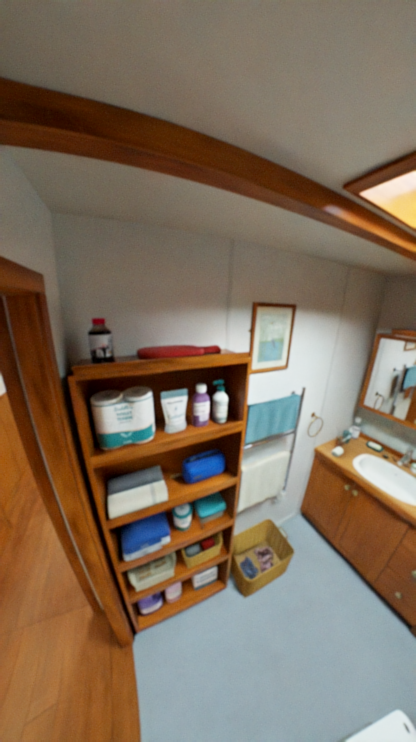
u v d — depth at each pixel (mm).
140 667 879
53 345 513
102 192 478
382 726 390
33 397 484
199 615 1122
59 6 142
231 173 340
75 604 1122
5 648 875
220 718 730
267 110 257
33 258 437
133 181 438
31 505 1785
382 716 727
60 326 628
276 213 588
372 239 592
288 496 1626
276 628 1054
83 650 918
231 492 1015
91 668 855
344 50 172
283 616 1110
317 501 1603
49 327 493
